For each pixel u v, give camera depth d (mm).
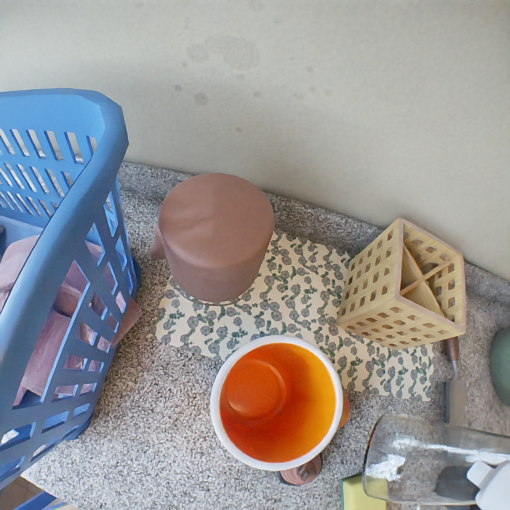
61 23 204
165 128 334
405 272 300
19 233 426
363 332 355
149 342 358
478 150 193
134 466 282
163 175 403
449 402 307
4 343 96
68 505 327
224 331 367
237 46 208
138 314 352
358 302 325
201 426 310
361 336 364
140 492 266
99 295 229
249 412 316
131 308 347
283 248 427
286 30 180
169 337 361
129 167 408
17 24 202
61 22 203
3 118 218
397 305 247
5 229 430
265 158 335
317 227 406
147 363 345
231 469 285
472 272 347
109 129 157
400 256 262
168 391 329
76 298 331
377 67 179
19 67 265
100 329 258
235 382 333
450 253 276
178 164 395
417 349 352
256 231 254
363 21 147
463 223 290
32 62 257
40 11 188
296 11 161
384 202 327
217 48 215
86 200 134
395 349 349
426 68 156
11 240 419
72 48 236
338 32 165
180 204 269
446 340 346
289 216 404
